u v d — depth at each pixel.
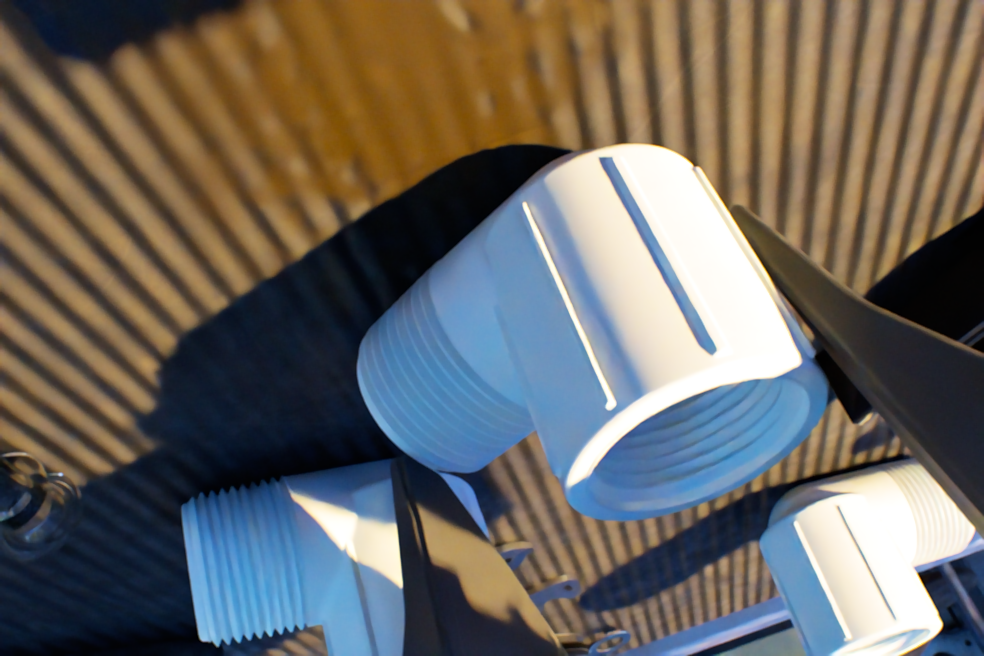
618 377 0.121
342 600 0.196
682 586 0.367
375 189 0.154
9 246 0.142
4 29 0.116
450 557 0.153
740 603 0.409
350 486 0.206
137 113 0.130
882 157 0.185
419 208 0.161
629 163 0.139
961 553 0.414
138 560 0.230
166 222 0.147
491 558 0.165
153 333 0.167
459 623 0.144
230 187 0.145
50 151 0.131
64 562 0.221
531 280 0.137
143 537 0.222
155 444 0.194
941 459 0.110
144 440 0.192
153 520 0.217
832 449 0.298
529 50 0.140
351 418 0.207
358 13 0.127
